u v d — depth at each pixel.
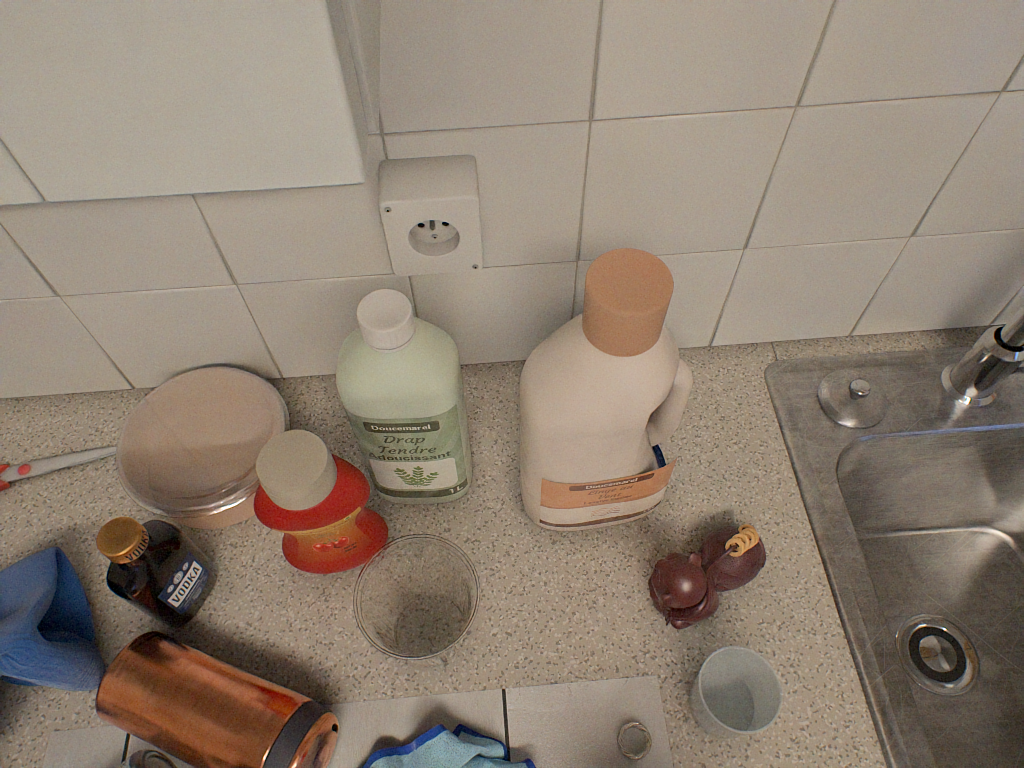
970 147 0.609
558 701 0.629
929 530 0.956
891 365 0.801
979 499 0.899
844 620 0.660
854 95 0.557
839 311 0.782
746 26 0.503
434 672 0.643
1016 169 0.634
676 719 0.622
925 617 0.899
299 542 0.631
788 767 0.603
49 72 0.142
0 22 0.134
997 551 0.943
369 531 0.653
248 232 0.622
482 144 0.566
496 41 0.497
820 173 0.619
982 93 0.568
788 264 0.712
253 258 0.647
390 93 0.523
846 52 0.526
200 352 0.753
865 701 0.628
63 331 0.709
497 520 0.715
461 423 0.626
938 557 0.939
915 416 0.767
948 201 0.659
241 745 0.547
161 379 0.786
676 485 0.732
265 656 0.652
